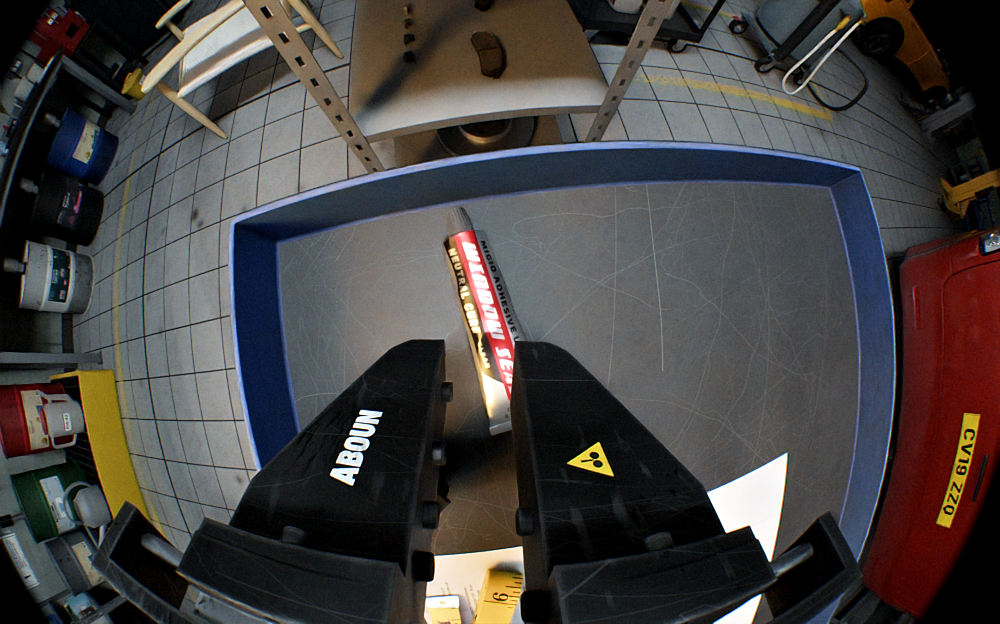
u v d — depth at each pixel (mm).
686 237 185
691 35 925
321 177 1087
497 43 538
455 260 167
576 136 1076
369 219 189
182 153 1127
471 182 168
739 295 182
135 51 1032
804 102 1080
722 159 155
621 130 1074
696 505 50
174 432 1039
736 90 1084
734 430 176
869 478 140
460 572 174
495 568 174
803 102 1080
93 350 1081
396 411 75
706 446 176
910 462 517
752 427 176
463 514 177
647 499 53
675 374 180
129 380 1062
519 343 103
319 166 1090
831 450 171
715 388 179
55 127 614
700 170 172
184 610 962
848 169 144
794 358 178
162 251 1093
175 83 1179
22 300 527
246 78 1144
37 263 619
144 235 1105
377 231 189
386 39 564
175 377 1054
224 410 1040
